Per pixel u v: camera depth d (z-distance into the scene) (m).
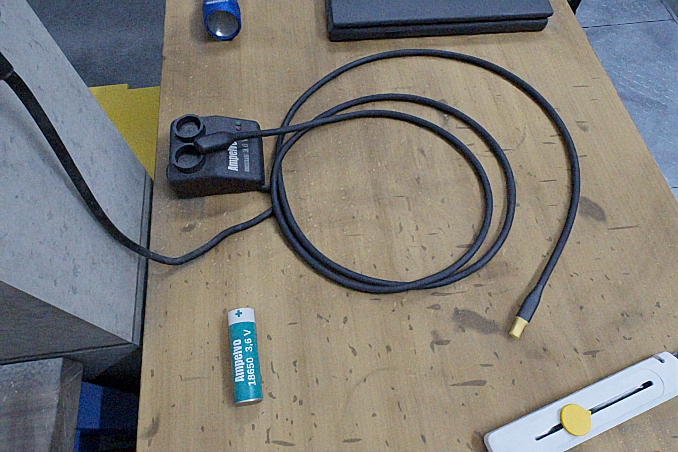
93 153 0.286
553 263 0.335
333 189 0.373
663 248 0.350
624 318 0.324
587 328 0.321
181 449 0.284
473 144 0.395
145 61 1.536
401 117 0.403
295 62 0.440
